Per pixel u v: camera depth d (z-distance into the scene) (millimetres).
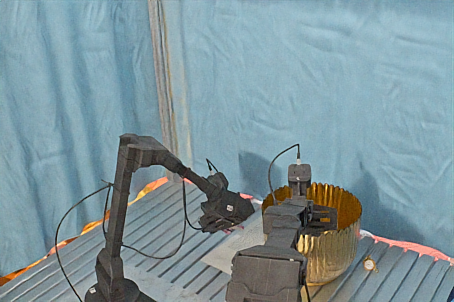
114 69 1618
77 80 1518
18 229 1450
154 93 1806
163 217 1700
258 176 1728
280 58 1510
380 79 1376
